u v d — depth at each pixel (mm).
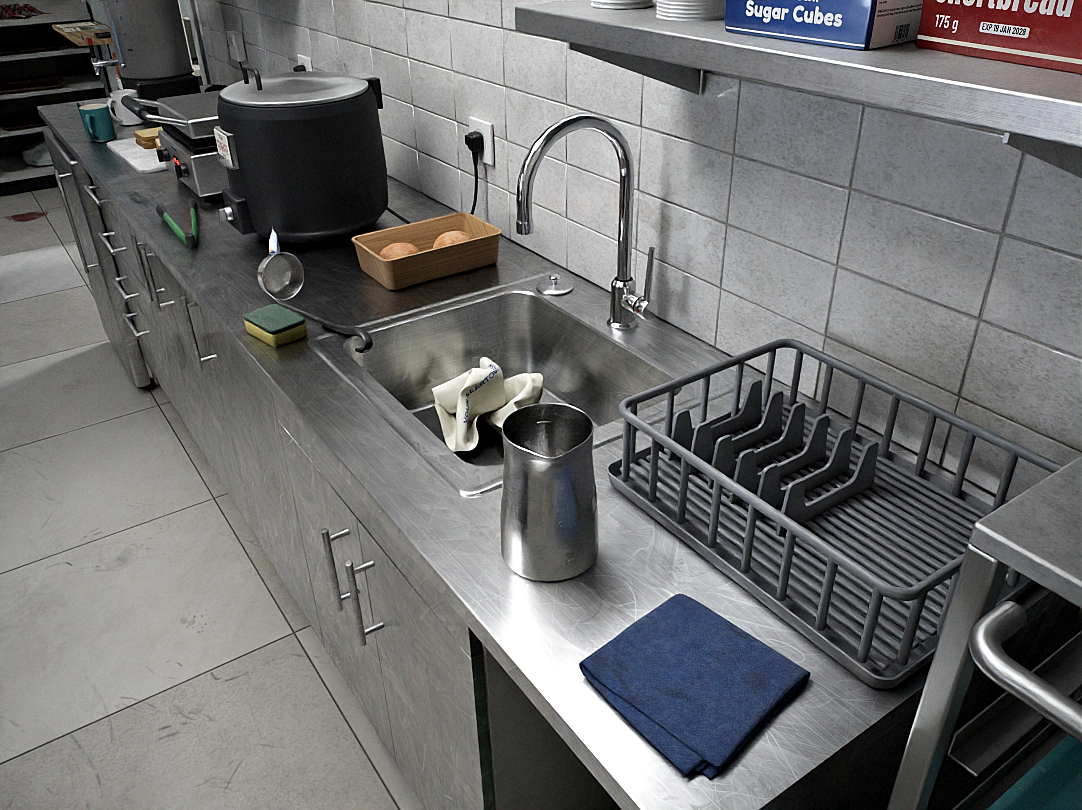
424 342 1530
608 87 1412
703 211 1317
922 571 914
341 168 1727
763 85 1150
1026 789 780
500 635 869
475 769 1200
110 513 2525
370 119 1760
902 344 1093
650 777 729
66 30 4584
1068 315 911
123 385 3176
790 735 762
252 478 1958
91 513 2527
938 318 1040
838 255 1136
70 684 1984
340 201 1754
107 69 5137
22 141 5546
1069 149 737
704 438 1047
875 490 1028
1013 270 946
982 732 685
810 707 787
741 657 824
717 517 929
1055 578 523
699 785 722
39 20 4835
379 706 1586
